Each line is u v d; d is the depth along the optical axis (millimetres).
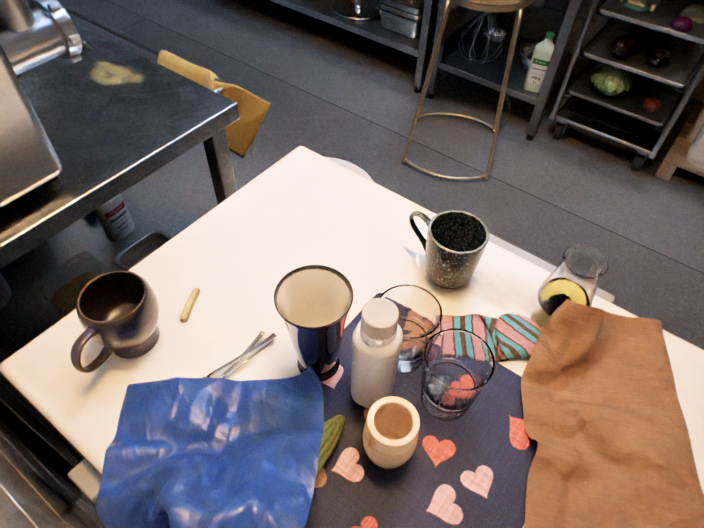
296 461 563
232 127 1253
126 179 953
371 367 563
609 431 618
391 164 2307
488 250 826
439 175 2220
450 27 2690
